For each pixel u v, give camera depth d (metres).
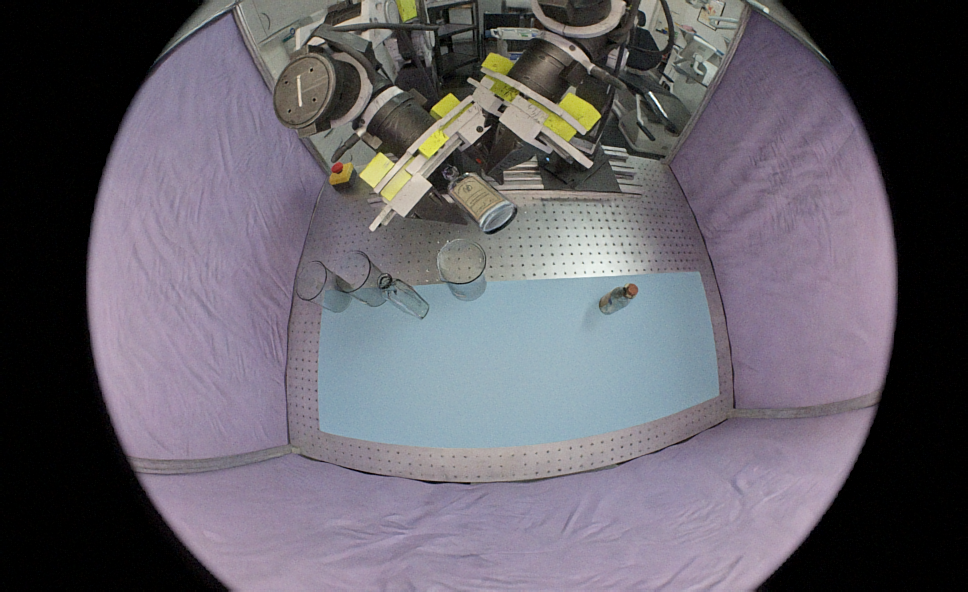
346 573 0.103
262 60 0.244
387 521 0.248
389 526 0.236
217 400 0.249
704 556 0.069
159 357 0.125
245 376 0.356
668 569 0.080
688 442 0.417
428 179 0.619
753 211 0.391
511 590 0.114
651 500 0.246
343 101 0.134
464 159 0.654
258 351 0.411
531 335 0.536
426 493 0.376
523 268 0.590
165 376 0.129
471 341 0.533
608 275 0.582
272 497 0.193
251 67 0.232
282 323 0.522
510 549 0.196
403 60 0.314
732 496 0.140
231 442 0.247
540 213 0.642
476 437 0.464
